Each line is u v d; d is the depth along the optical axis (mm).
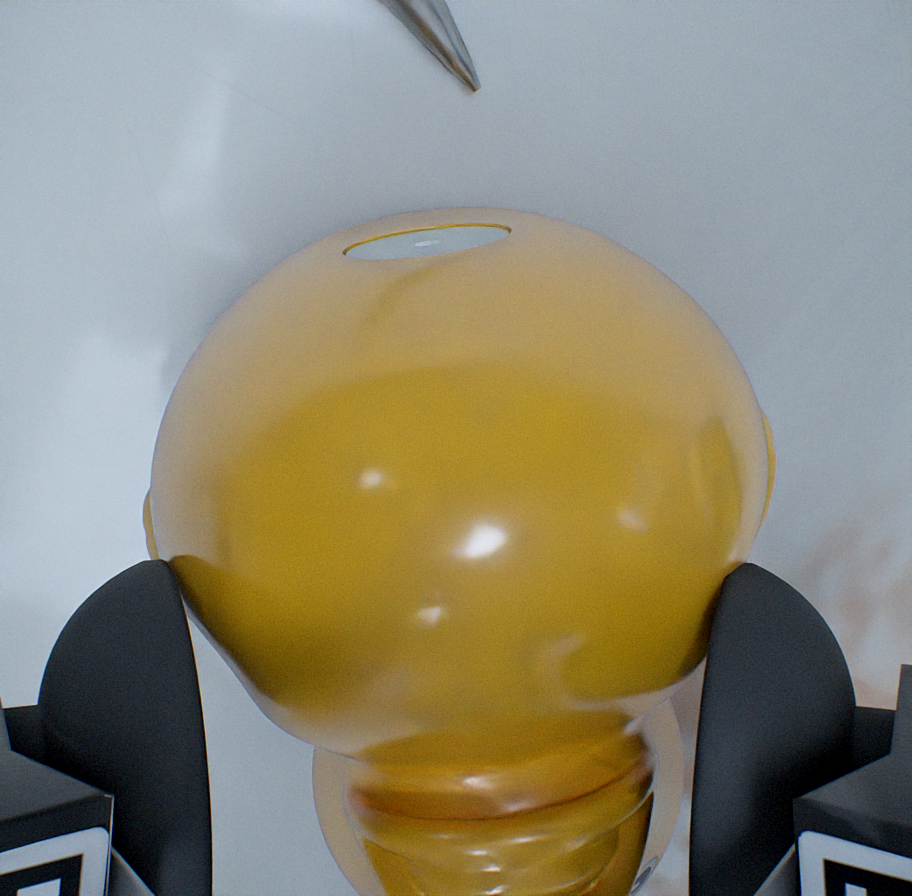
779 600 159
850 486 238
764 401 234
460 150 225
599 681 153
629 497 149
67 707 152
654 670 157
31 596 241
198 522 158
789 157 225
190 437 164
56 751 153
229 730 247
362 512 146
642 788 168
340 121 223
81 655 154
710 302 231
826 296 231
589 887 167
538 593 145
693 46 221
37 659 244
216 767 249
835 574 242
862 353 233
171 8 219
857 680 246
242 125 223
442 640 146
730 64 222
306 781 249
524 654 147
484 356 153
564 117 224
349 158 225
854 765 156
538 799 166
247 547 152
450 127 224
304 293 169
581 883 164
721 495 157
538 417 149
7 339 231
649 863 183
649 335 161
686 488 153
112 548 239
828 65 222
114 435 235
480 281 162
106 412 234
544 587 145
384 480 147
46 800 127
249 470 154
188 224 227
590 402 151
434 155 225
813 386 234
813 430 236
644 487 150
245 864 253
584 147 225
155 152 224
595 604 148
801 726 150
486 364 152
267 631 153
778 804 148
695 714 247
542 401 150
